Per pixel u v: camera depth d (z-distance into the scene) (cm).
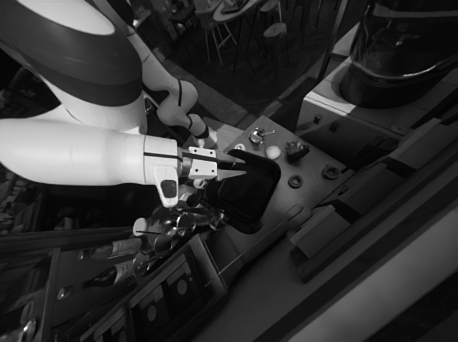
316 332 8.7
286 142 56.5
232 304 25.8
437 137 16.2
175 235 49.5
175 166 19.3
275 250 38.7
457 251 7.8
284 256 27.5
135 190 215.9
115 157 15.5
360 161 23.2
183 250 35.5
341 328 8.4
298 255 20.4
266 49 218.7
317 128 51.1
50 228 182.3
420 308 76.8
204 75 264.3
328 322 8.7
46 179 13.6
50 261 91.0
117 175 16.4
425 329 73.8
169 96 57.2
